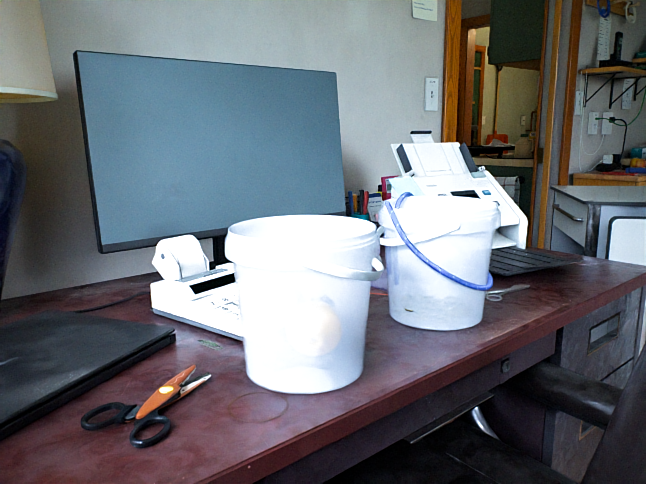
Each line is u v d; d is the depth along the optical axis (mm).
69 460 529
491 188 1423
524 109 7666
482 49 6772
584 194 1636
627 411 325
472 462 962
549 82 2646
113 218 998
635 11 2863
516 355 898
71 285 1236
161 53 1292
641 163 2805
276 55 1506
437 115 2006
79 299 1043
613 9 2782
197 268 1015
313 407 626
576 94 2688
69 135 1186
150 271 1357
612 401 849
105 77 975
